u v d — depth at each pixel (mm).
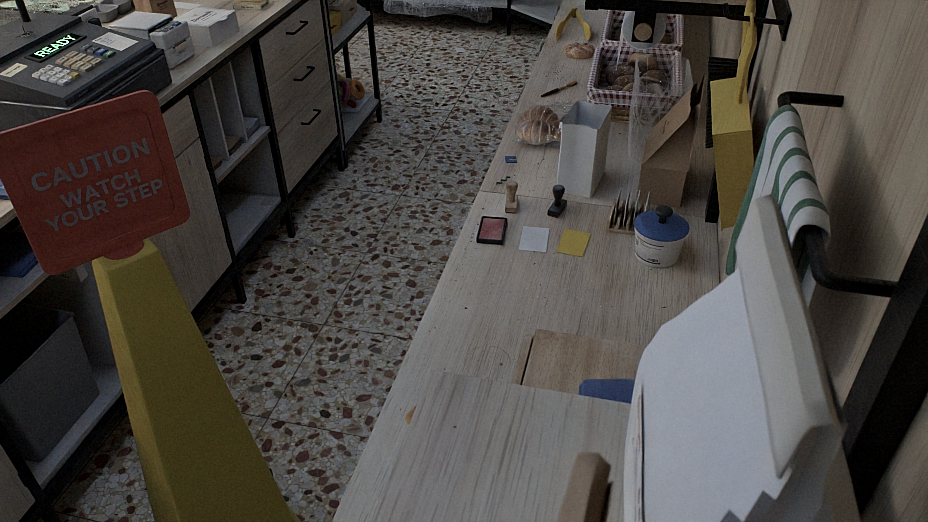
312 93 3070
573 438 506
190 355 1377
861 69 666
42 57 1907
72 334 1964
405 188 3388
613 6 1330
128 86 1955
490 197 1632
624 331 1278
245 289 2819
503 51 4703
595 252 1462
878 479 490
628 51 2094
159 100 2080
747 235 352
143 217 1260
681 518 304
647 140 1637
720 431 313
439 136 3790
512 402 533
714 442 312
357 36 4964
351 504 1010
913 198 503
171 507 1514
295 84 2909
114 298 1240
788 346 275
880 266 548
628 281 1387
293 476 2128
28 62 1885
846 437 493
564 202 1581
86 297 2052
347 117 3671
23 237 1857
